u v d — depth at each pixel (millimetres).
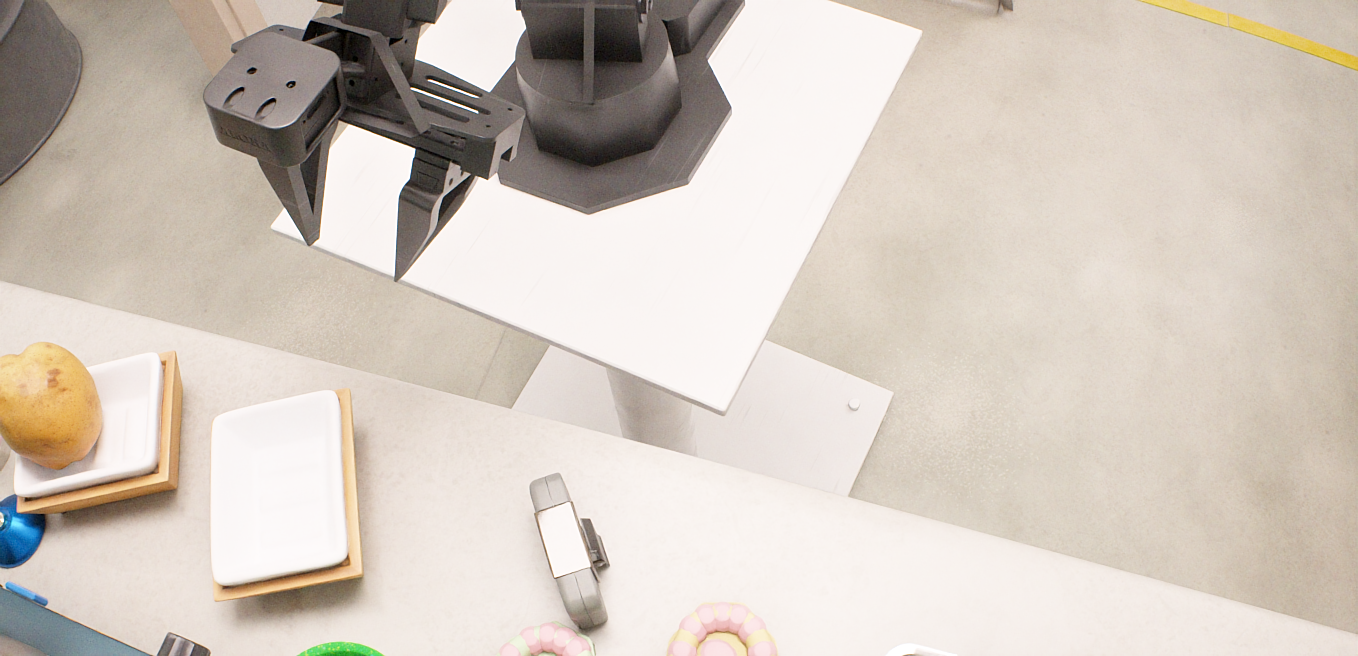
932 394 1603
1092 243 1691
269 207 1850
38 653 504
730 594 593
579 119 764
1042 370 1605
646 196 806
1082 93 1824
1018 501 1525
